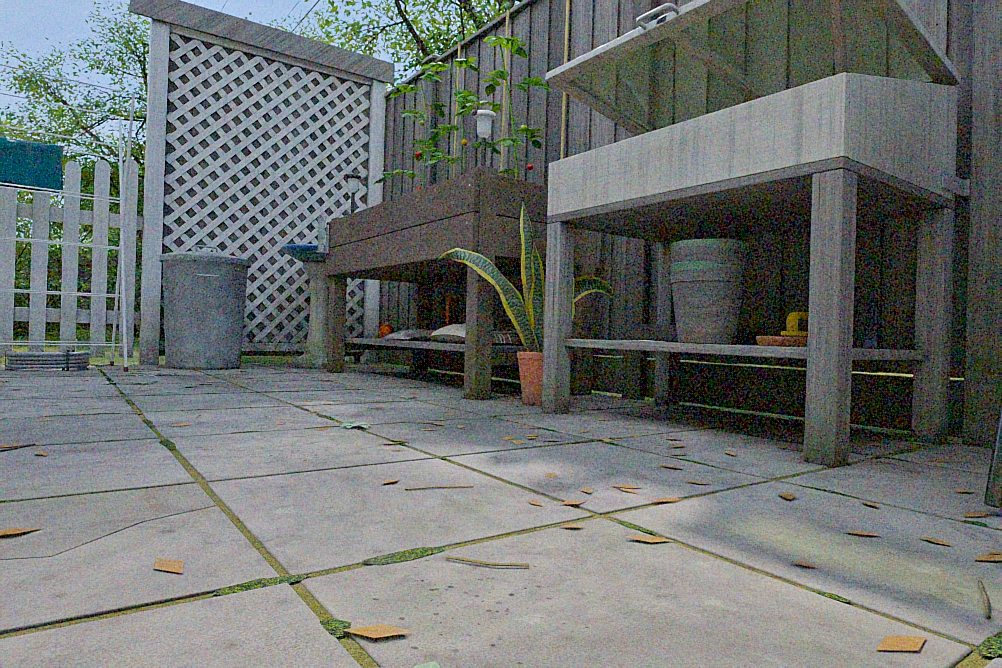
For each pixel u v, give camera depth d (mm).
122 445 1158
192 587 543
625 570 618
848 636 488
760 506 867
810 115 1207
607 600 546
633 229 1900
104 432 1284
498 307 3085
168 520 726
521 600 542
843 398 1173
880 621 516
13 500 781
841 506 878
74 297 3210
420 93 3800
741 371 1991
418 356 3489
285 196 3847
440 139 3595
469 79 3355
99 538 662
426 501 847
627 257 2348
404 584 569
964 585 598
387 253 2633
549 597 550
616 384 2428
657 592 566
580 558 649
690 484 988
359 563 620
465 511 805
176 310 3102
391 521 754
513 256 2204
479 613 514
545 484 961
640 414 1871
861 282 1700
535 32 2899
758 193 1382
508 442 1322
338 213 4036
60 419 1433
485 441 1326
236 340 3258
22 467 959
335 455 1132
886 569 637
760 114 1294
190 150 3527
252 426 1429
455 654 447
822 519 811
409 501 844
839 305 1158
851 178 1175
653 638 479
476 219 2110
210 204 3586
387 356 4080
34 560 589
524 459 1148
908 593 576
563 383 1823
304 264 3549
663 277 2124
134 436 1251
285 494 859
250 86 3699
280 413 1655
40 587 530
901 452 1328
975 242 1455
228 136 3634
